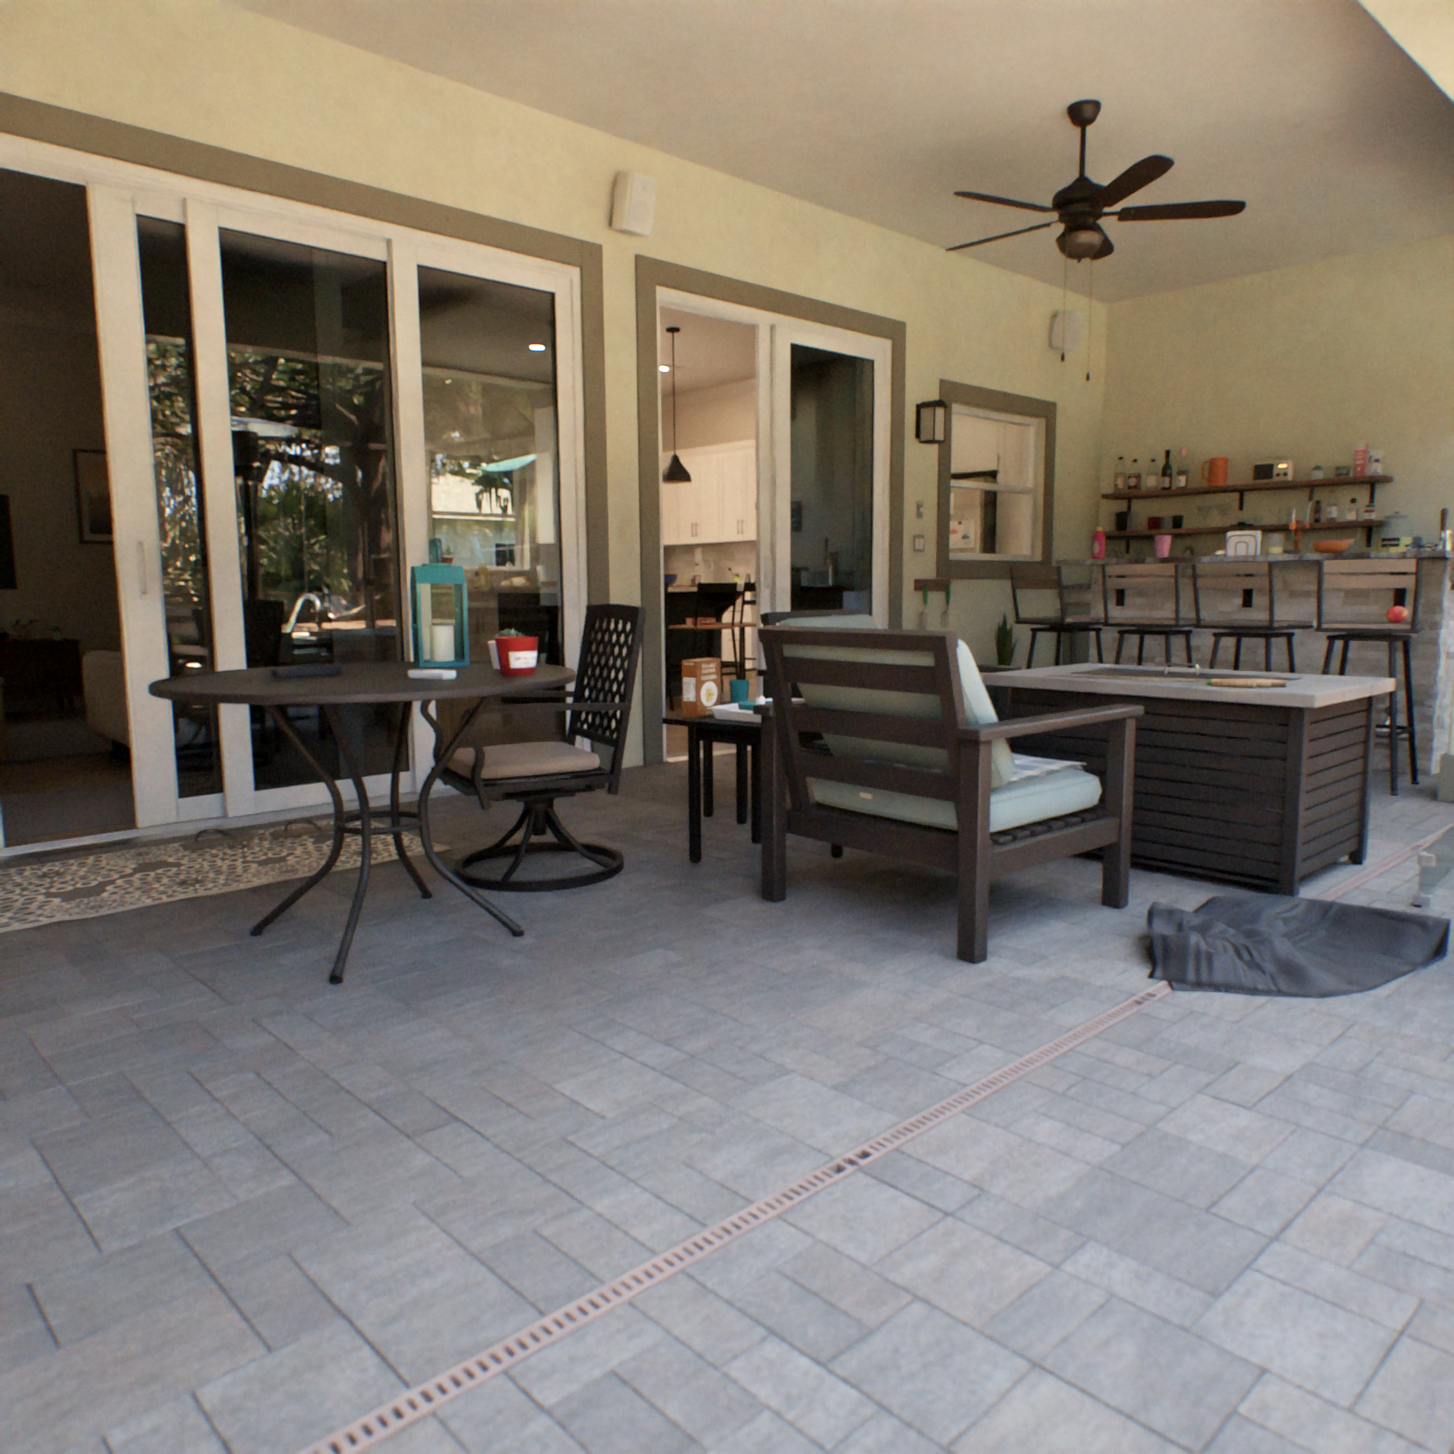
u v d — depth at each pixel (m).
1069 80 4.771
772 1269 1.522
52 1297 1.472
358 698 2.397
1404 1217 1.633
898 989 2.566
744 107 5.017
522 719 7.832
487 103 4.855
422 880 3.273
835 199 6.224
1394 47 4.496
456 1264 1.540
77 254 6.977
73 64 3.783
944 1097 2.027
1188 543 8.324
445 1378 1.316
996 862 2.765
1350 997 2.498
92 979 2.671
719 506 11.531
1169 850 3.517
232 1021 2.406
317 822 4.395
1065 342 7.955
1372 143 5.482
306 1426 1.241
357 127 4.472
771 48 4.467
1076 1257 1.542
